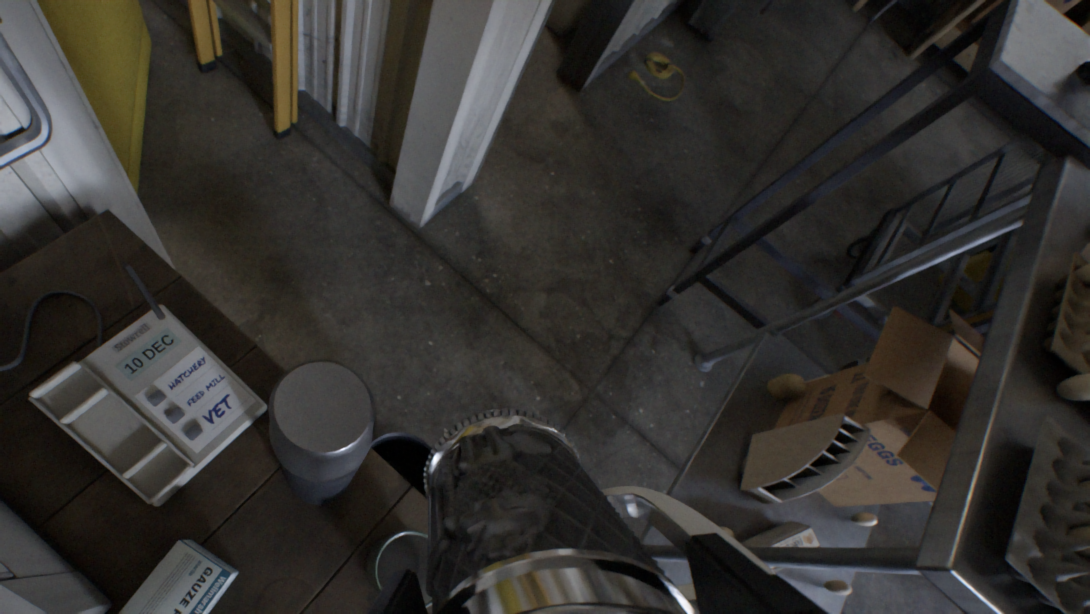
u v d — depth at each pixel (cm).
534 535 12.3
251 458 48.0
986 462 57.0
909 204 177.7
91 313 48.6
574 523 12.8
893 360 98.5
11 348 45.9
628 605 9.5
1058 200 79.0
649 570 11.1
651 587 10.8
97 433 42.0
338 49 131.9
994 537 53.8
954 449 60.9
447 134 118.7
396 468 129.6
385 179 156.0
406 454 118.6
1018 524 52.3
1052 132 85.6
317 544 47.0
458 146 134.8
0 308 46.8
